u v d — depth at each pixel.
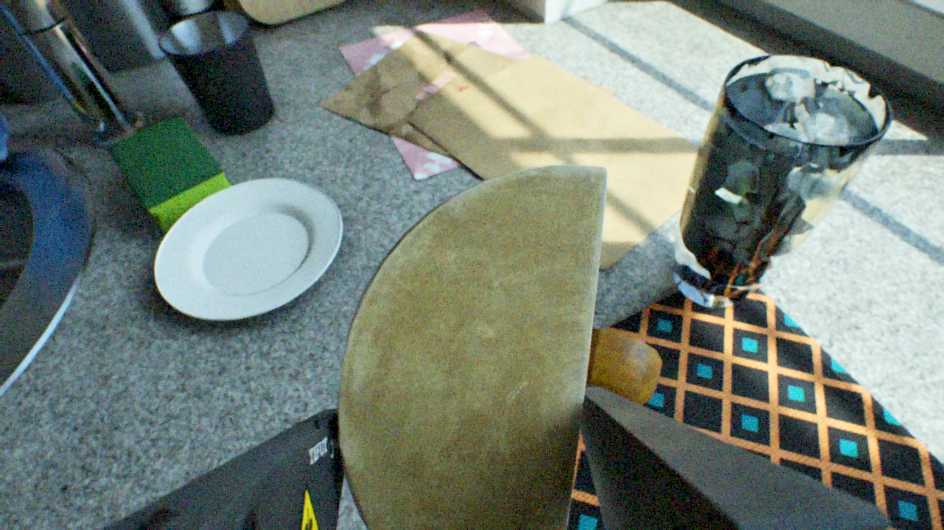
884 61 0.497
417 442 0.136
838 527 0.060
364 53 0.569
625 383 0.265
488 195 0.143
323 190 0.436
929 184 0.415
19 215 0.523
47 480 0.294
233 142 0.482
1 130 0.452
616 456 0.116
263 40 0.599
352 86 0.528
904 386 0.310
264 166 0.459
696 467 0.081
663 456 0.088
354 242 0.399
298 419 0.312
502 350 0.140
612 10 0.611
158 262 0.373
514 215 0.143
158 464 0.298
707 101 0.494
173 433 0.309
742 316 0.341
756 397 0.306
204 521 0.074
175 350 0.345
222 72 0.434
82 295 0.377
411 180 0.440
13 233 0.551
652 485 0.092
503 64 0.542
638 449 0.099
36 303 0.370
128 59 0.561
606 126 0.472
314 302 0.365
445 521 0.136
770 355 0.322
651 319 0.342
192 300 0.353
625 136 0.463
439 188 0.432
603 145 0.457
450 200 0.143
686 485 0.076
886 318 0.340
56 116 0.522
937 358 0.320
